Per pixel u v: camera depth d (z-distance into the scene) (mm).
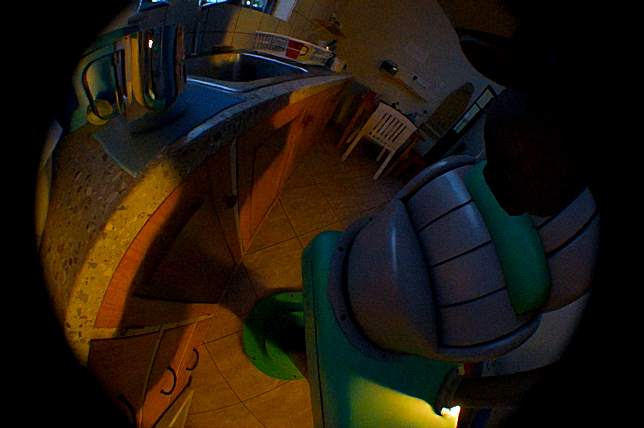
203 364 454
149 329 130
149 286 143
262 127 315
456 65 1002
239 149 274
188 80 176
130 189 70
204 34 281
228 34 378
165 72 67
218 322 629
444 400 74
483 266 58
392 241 102
